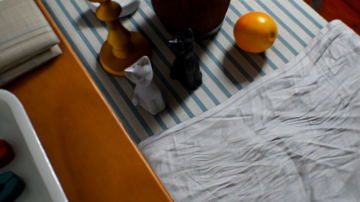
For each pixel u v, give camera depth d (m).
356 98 0.585
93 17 0.710
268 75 0.616
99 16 0.558
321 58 0.621
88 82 0.263
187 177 0.552
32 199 0.224
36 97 0.261
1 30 0.275
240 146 0.567
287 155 0.555
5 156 0.231
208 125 0.586
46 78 0.267
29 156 0.235
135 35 0.664
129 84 0.636
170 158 0.566
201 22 0.602
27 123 0.218
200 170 0.556
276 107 0.590
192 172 0.556
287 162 0.550
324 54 0.623
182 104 0.610
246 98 0.601
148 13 0.702
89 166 0.235
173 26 0.620
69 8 0.725
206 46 0.657
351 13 1.712
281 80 0.609
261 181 0.541
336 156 0.548
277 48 0.642
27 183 0.229
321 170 0.540
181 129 0.587
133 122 0.604
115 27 0.585
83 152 0.239
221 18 0.627
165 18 0.611
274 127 0.576
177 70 0.598
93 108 0.253
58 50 0.274
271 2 0.688
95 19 0.707
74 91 0.260
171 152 0.570
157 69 0.645
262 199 0.529
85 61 0.667
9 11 0.285
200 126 0.586
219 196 0.537
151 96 0.566
